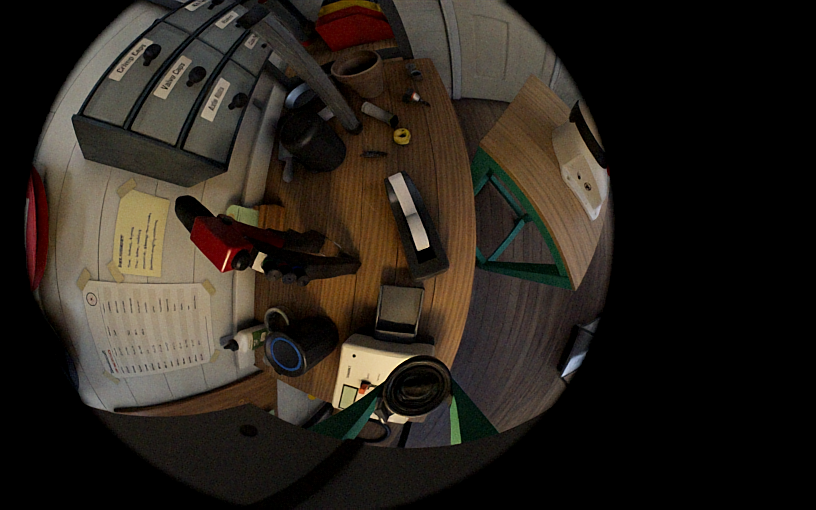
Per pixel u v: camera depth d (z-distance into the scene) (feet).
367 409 0.239
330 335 0.968
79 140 0.203
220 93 0.641
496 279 2.494
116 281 0.581
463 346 2.564
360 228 1.116
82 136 0.199
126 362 0.470
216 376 1.078
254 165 1.456
